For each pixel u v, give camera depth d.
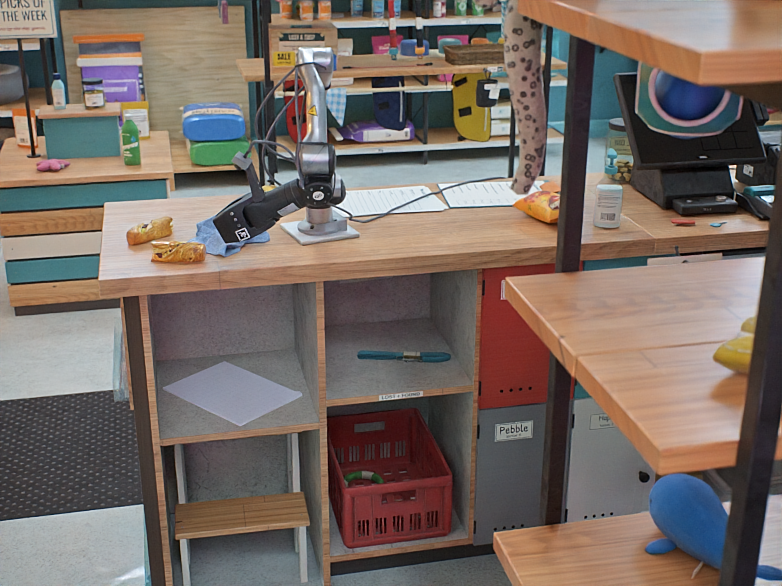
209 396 2.728
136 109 4.809
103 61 6.057
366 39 6.805
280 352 2.987
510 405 2.701
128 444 3.486
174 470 3.070
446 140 6.763
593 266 2.607
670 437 0.988
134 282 2.322
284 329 2.985
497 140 6.768
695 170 2.792
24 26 4.358
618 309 1.270
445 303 2.883
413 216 2.721
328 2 6.289
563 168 1.350
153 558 2.649
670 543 1.460
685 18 1.005
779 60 0.851
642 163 2.712
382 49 6.559
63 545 2.976
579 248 1.378
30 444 3.483
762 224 2.671
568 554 1.464
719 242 2.615
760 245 2.645
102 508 3.143
